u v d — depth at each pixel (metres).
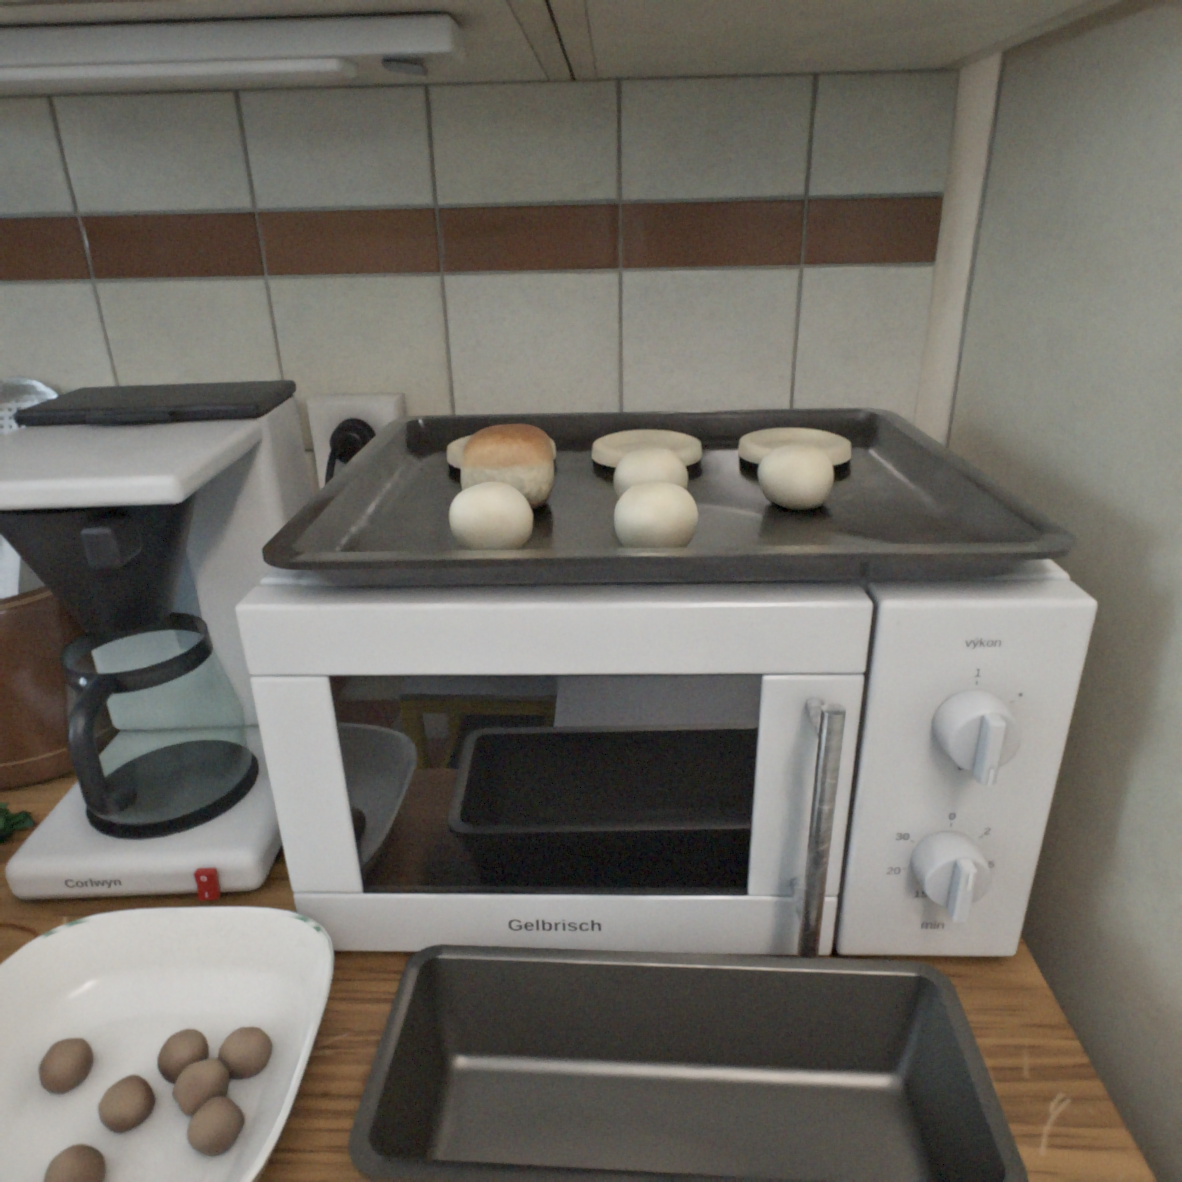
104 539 0.503
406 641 0.460
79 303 0.758
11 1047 0.482
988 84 0.679
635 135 0.692
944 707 0.460
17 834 0.686
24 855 0.604
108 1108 0.442
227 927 0.530
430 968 0.475
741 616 0.448
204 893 0.597
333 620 0.456
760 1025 0.471
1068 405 0.572
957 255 0.729
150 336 0.767
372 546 0.516
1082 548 0.556
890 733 0.473
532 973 0.474
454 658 0.463
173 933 0.530
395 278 0.742
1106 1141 0.444
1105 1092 0.469
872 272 0.728
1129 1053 0.508
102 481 0.500
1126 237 0.505
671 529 0.476
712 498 0.588
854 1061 0.473
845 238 0.718
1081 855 0.559
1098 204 0.534
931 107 0.678
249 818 0.633
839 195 0.707
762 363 0.760
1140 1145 0.497
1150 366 0.483
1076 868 0.566
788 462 0.545
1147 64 0.484
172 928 0.530
